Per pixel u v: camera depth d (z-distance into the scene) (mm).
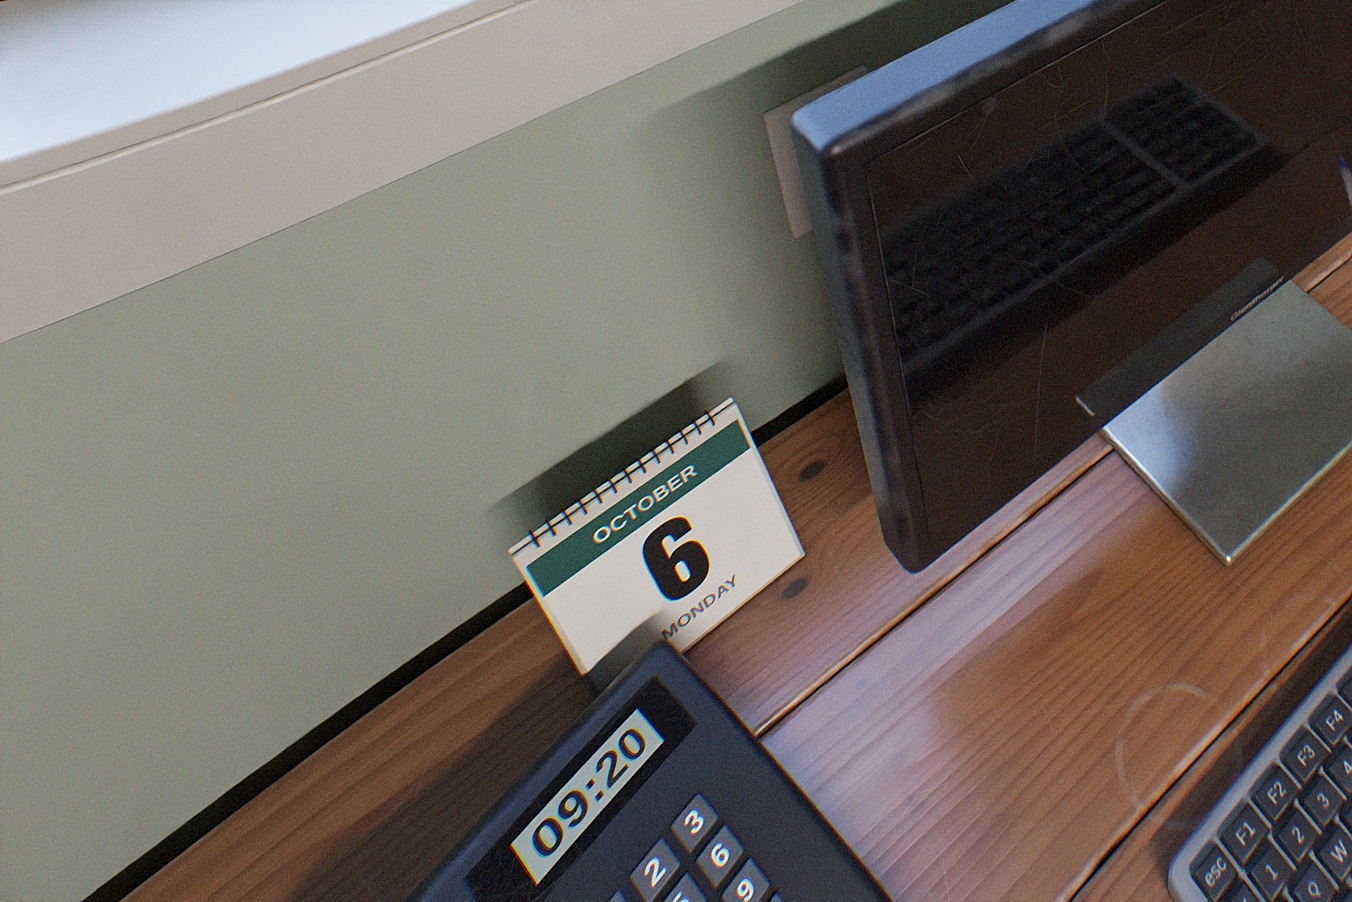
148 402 553
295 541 640
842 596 735
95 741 634
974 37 488
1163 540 766
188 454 578
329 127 531
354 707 728
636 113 649
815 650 710
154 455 568
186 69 507
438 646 748
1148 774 661
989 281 547
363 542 669
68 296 504
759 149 724
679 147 681
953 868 628
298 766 678
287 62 511
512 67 577
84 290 506
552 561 637
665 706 624
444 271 616
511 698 691
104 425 548
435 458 672
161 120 489
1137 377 709
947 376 562
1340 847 618
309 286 571
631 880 581
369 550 674
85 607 591
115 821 668
